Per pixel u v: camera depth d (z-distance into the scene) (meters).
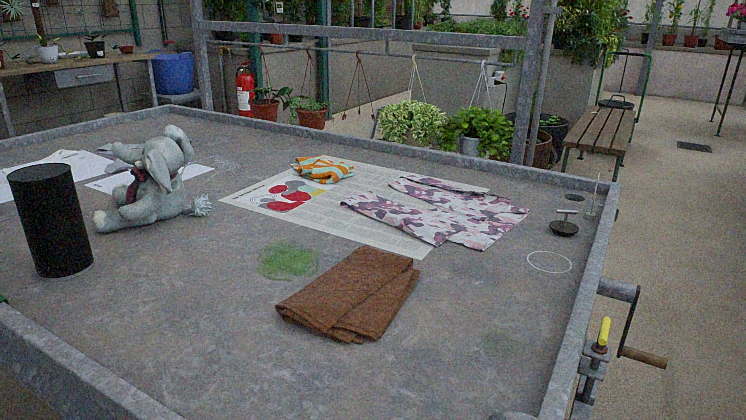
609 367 1.691
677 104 6.375
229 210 1.166
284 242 1.020
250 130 1.865
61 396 0.667
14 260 0.924
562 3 4.413
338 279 0.831
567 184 1.352
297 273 0.906
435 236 1.037
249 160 1.523
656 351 1.771
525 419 0.457
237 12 4.019
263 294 0.840
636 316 1.973
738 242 2.614
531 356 0.704
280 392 0.631
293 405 0.611
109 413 0.590
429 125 1.742
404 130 1.731
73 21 3.512
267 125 1.855
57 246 0.838
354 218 1.137
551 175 1.367
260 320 0.772
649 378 1.641
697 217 2.920
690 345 1.804
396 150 1.600
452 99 4.040
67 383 0.634
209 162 1.499
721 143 4.567
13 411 1.446
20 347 0.690
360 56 5.518
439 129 1.678
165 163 1.021
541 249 1.012
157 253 0.964
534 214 1.179
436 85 4.068
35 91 3.393
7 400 1.485
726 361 1.720
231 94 4.225
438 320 0.781
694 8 6.445
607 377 1.645
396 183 1.327
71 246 0.856
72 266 0.866
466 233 1.062
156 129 1.859
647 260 2.412
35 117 3.433
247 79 3.901
